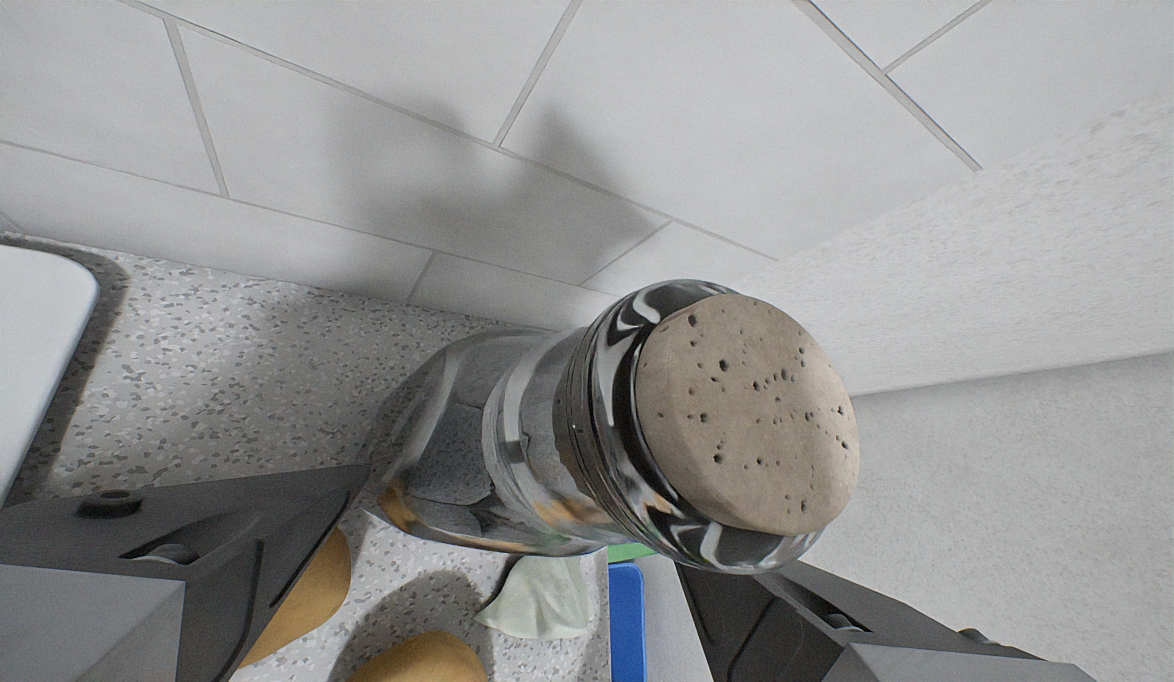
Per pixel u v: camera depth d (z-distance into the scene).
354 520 0.200
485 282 0.223
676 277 0.219
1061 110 0.117
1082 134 0.137
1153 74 0.107
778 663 0.069
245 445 0.189
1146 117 0.130
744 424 0.055
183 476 0.174
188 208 0.159
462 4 0.090
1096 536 0.419
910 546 0.544
